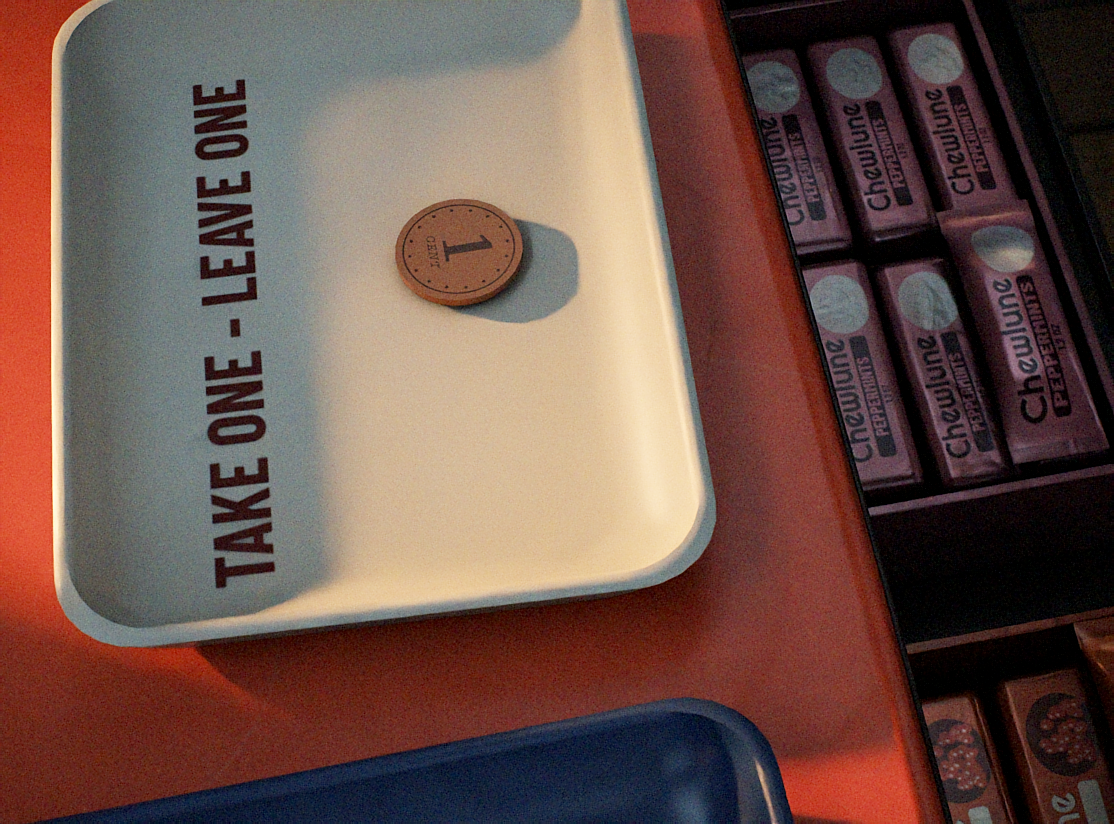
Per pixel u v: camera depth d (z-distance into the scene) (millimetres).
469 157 405
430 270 390
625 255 388
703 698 355
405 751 337
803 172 692
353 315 389
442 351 385
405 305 390
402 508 370
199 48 416
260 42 417
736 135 410
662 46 420
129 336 387
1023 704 605
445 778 337
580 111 407
